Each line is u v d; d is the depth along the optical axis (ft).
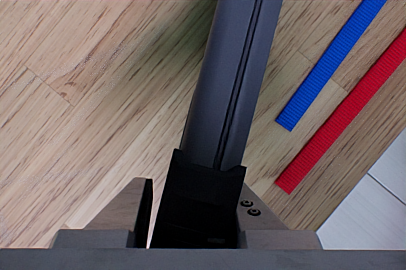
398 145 3.223
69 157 0.822
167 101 0.819
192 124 0.355
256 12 0.351
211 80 0.351
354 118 0.813
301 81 0.815
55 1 0.823
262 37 0.352
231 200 0.349
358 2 0.814
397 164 3.223
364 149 0.813
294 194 0.815
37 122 0.823
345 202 3.227
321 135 0.809
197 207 0.346
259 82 0.357
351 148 0.813
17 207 0.823
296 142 0.815
